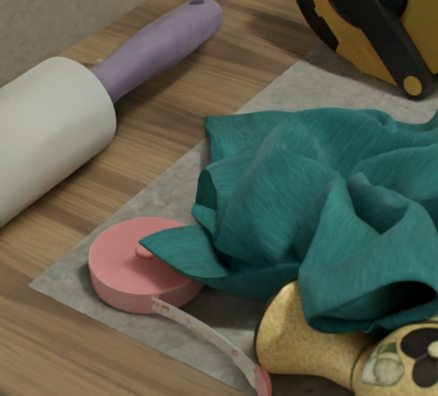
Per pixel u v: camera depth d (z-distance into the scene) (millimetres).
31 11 573
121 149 524
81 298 436
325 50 603
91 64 581
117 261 433
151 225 453
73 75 485
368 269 348
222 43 611
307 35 618
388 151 443
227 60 595
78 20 612
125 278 426
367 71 579
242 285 408
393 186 426
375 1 542
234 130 514
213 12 570
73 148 477
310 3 586
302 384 397
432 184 409
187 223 476
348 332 365
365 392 338
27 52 583
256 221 418
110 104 493
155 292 420
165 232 430
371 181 430
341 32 578
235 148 496
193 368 405
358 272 350
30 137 457
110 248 440
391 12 545
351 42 576
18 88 473
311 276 365
